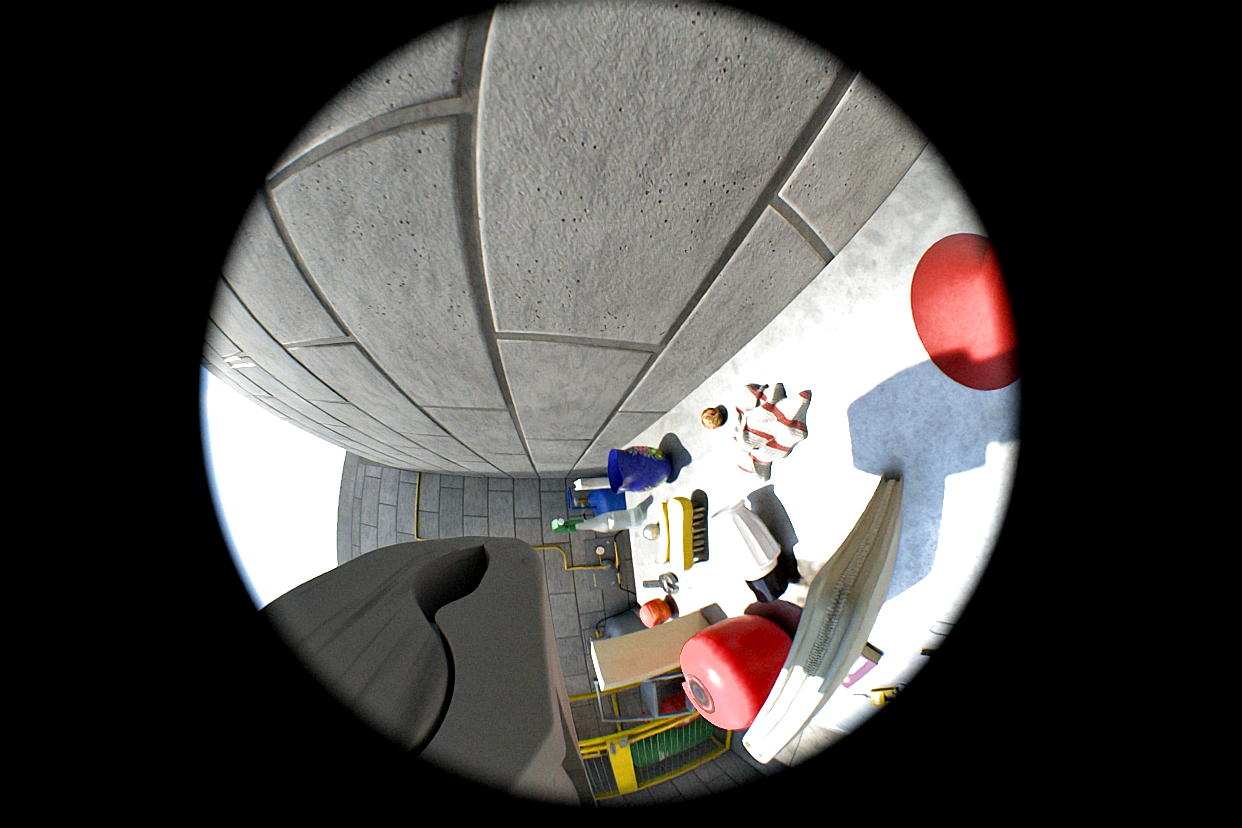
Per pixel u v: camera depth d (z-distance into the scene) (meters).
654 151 0.074
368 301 0.115
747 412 0.212
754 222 0.112
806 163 0.057
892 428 0.084
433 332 0.176
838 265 0.118
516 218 0.104
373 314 0.129
